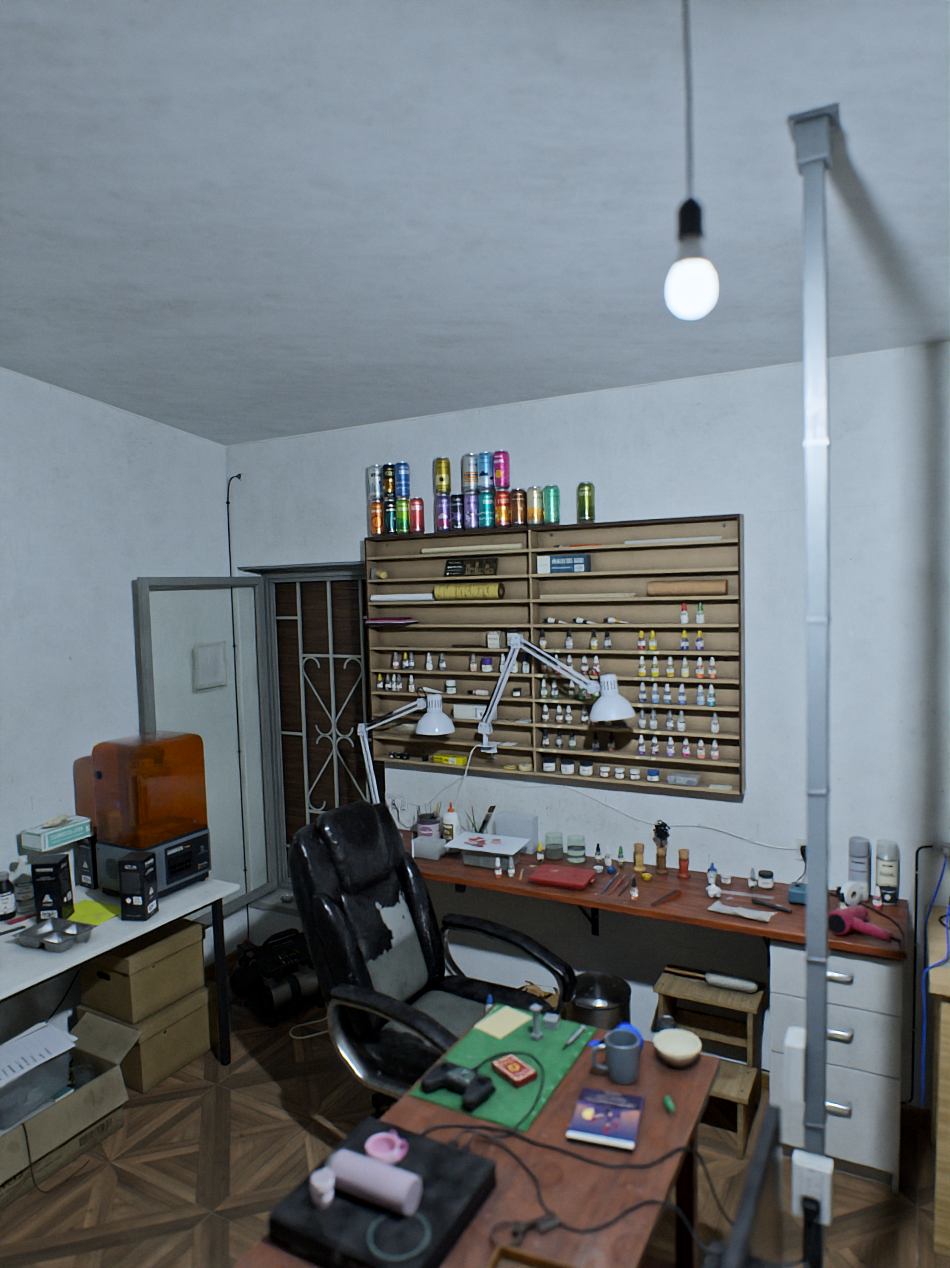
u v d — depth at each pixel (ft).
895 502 8.575
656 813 10.069
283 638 13.787
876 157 5.400
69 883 9.571
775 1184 4.185
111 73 4.843
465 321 8.211
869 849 8.772
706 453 9.485
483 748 10.862
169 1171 8.504
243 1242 7.533
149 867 9.502
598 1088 5.949
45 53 4.684
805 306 5.103
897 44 4.419
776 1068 8.314
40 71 4.832
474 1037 6.664
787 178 5.675
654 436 9.765
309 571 13.159
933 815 8.598
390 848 9.578
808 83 4.750
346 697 13.227
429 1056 7.853
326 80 4.869
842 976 7.841
